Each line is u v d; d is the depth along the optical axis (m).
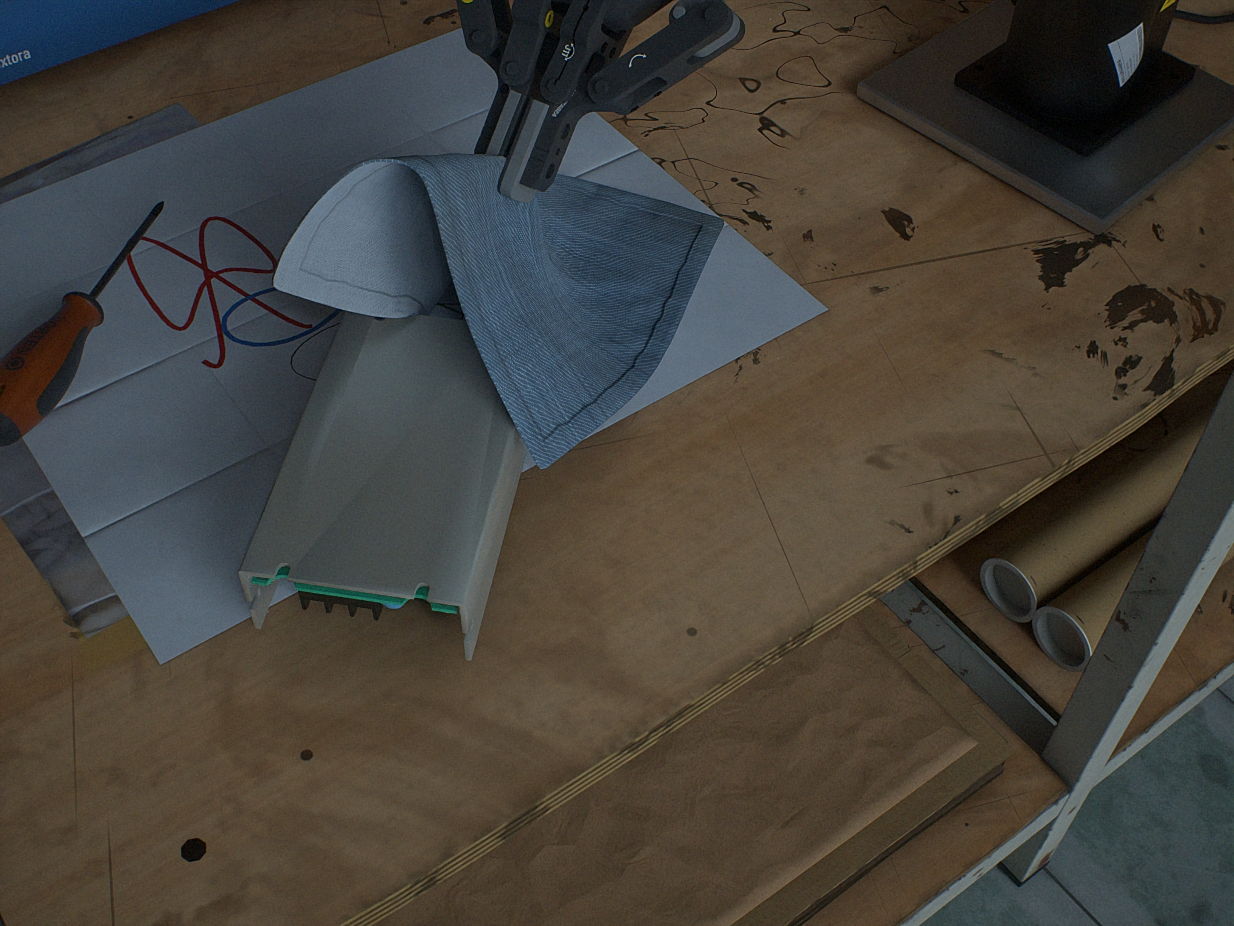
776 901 1.085
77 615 0.503
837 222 0.650
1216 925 1.320
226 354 0.587
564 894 1.084
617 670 0.493
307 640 0.498
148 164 0.667
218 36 0.737
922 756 1.168
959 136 0.679
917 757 1.167
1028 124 0.685
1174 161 0.671
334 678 0.489
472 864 1.098
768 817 1.130
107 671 0.488
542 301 0.560
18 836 0.448
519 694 0.486
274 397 0.572
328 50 0.730
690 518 0.537
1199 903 1.334
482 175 0.521
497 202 0.543
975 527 0.543
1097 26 0.643
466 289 0.499
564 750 0.473
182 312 0.602
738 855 1.108
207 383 0.576
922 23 0.759
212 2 0.740
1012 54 0.683
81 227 0.637
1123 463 1.423
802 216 0.653
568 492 0.544
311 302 0.608
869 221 0.651
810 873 1.100
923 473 0.554
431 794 0.461
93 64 0.719
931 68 0.715
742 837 1.118
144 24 0.724
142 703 0.480
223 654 0.494
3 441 0.538
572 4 0.519
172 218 0.642
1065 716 1.154
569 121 0.540
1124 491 1.316
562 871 1.096
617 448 0.559
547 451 0.512
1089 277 0.630
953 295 0.620
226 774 0.464
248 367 0.582
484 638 0.501
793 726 1.183
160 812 0.455
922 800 1.142
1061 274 0.631
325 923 0.432
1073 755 1.170
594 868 1.098
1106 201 0.650
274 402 0.570
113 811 0.454
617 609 0.510
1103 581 1.250
